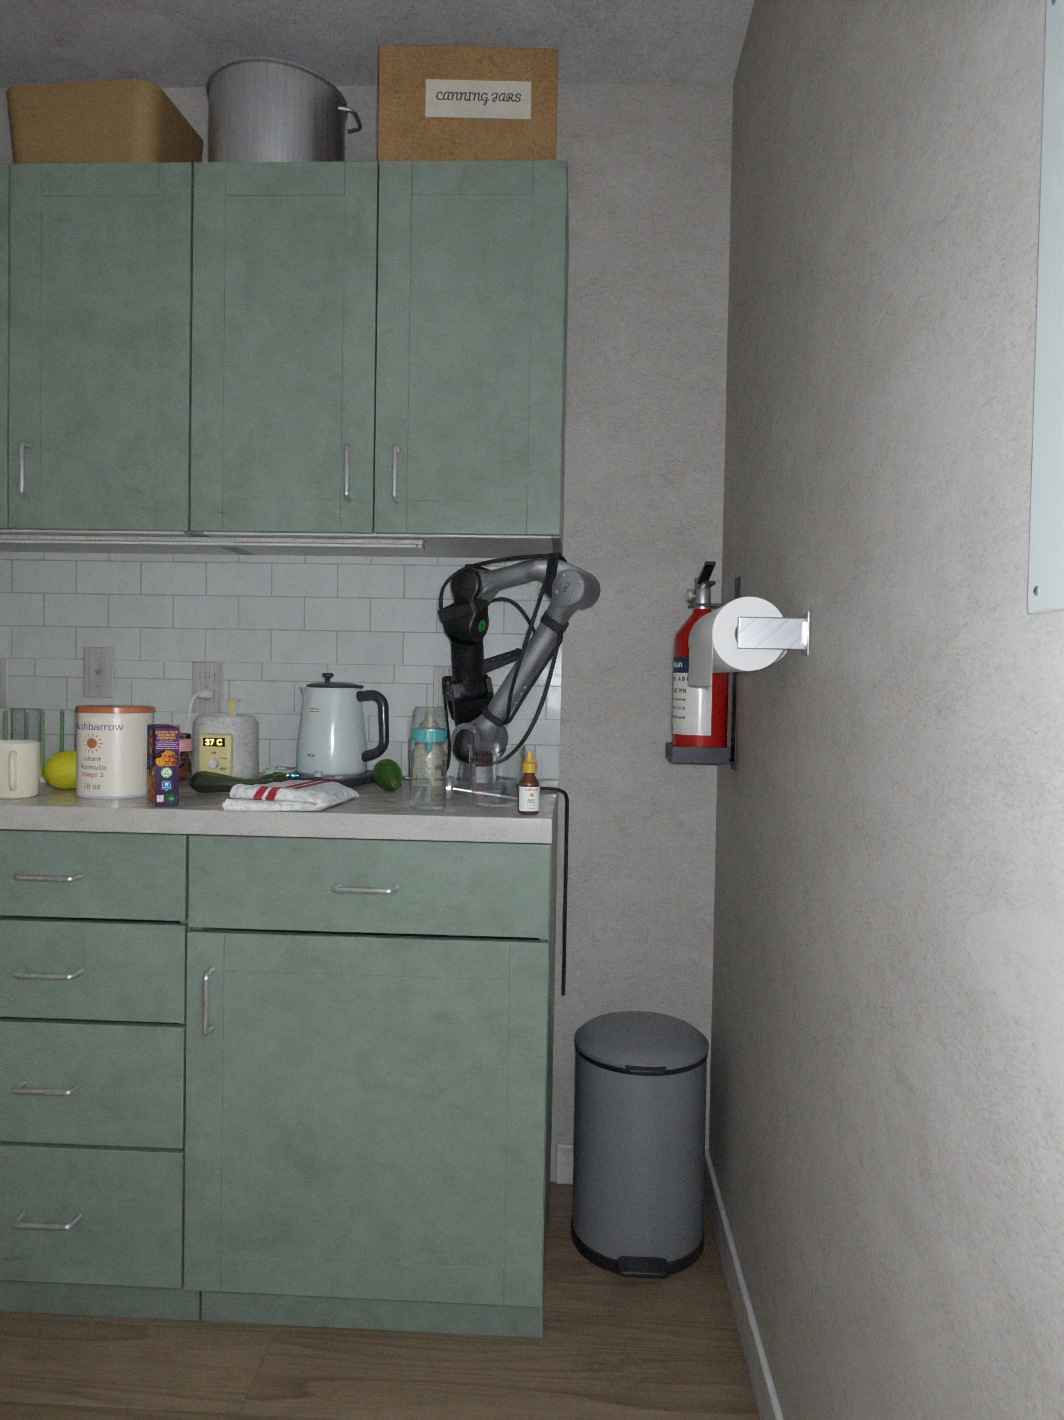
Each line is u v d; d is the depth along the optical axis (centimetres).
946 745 79.0
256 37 191.2
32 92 181.0
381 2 180.6
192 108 208.0
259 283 175.9
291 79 179.1
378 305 174.8
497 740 179.3
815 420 125.5
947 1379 76.2
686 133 203.3
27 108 181.4
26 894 154.4
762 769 156.4
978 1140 71.3
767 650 129.9
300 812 149.7
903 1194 87.0
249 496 177.0
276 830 149.9
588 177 204.5
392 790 178.7
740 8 180.4
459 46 176.3
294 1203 153.6
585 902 208.2
